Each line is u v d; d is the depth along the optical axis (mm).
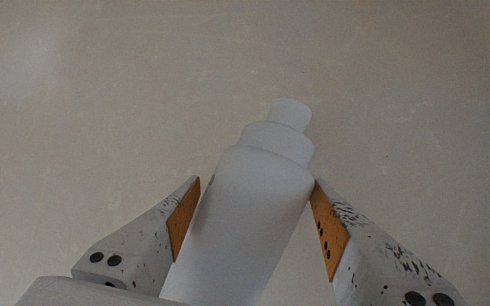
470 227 126
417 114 139
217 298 98
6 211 239
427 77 136
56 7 237
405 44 140
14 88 246
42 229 224
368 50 149
